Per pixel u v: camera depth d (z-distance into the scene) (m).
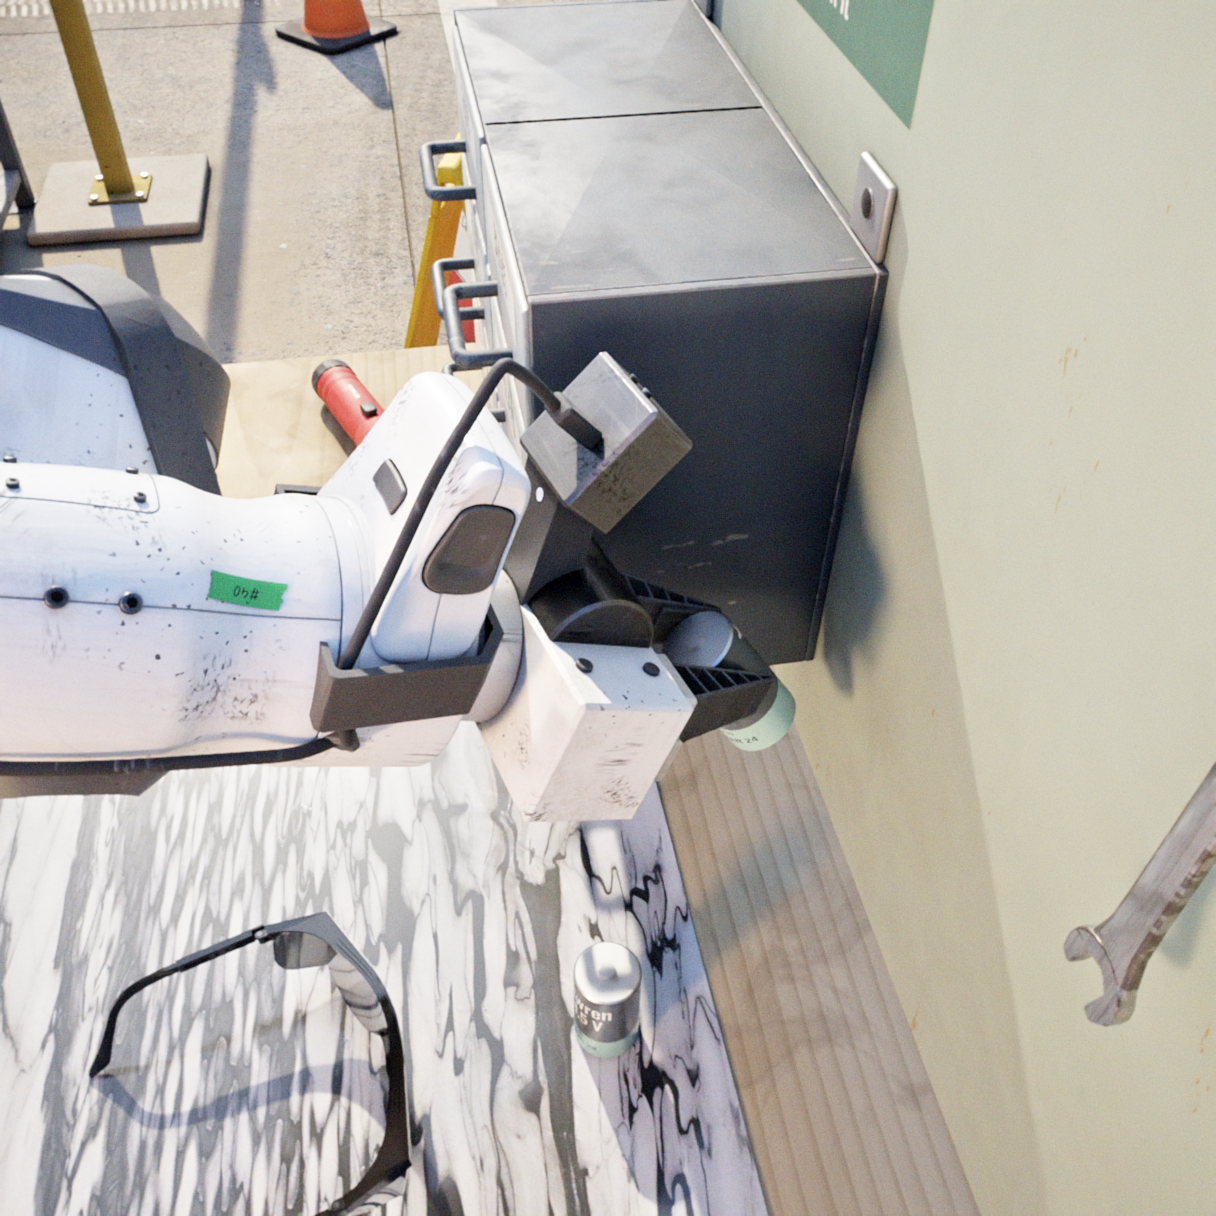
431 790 0.722
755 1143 0.575
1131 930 0.272
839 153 0.474
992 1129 0.437
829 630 0.557
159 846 0.691
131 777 0.381
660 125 0.530
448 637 0.361
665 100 0.550
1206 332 0.267
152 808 0.710
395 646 0.352
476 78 0.567
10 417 0.384
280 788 0.722
